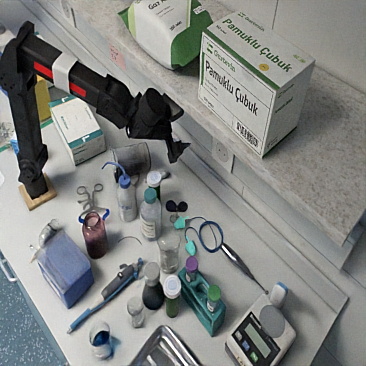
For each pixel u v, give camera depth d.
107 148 1.305
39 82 1.278
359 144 0.628
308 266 1.011
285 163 0.594
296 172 0.584
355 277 0.923
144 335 0.940
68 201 1.165
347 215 0.541
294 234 1.024
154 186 1.091
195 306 0.953
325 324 0.987
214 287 0.891
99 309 0.973
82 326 0.947
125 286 1.012
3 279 2.007
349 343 1.047
